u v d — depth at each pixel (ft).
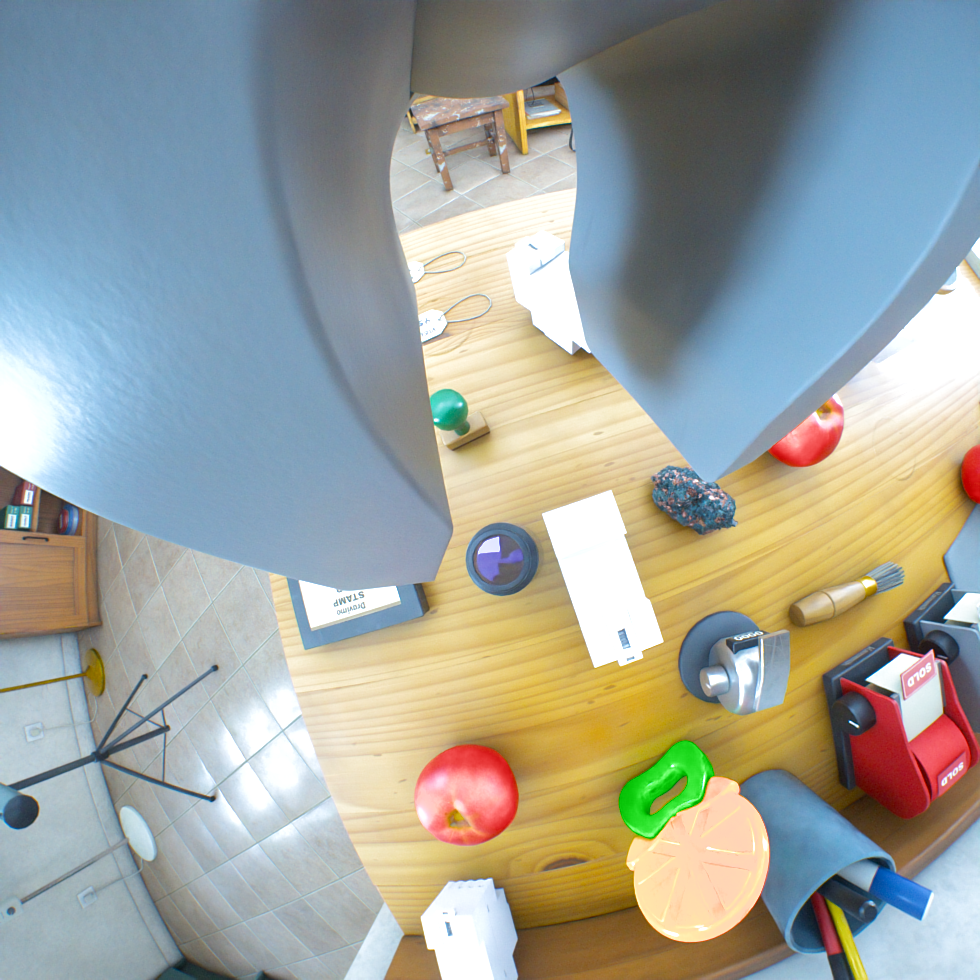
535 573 0.609
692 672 0.603
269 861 2.235
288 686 2.881
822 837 0.317
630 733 0.594
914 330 0.572
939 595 0.575
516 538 0.561
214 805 2.411
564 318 0.691
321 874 2.235
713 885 0.257
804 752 0.546
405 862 0.515
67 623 2.456
